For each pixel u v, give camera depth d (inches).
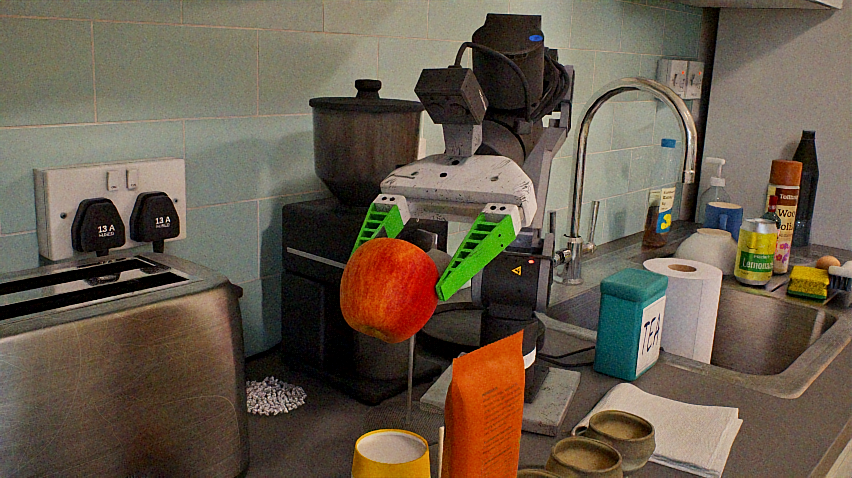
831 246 69.21
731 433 31.89
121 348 22.28
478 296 33.43
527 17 25.64
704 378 38.39
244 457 27.02
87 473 22.01
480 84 25.16
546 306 33.28
